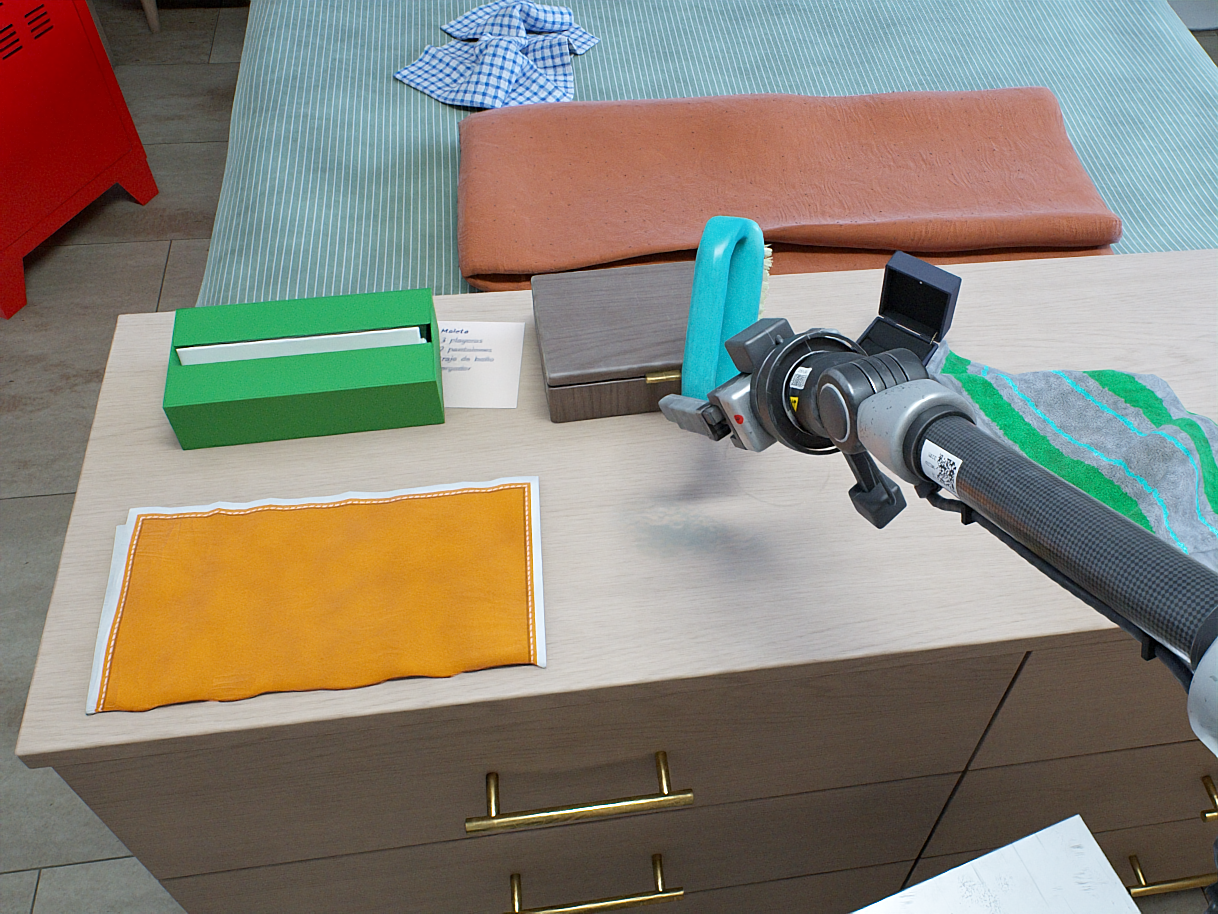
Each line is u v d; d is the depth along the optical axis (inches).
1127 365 39.70
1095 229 52.73
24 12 71.36
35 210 76.99
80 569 31.58
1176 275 42.97
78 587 31.22
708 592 32.58
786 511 34.61
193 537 32.25
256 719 29.18
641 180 53.65
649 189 53.31
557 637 31.31
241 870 36.24
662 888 40.39
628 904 39.96
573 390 35.13
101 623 30.54
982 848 46.94
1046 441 36.63
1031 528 17.67
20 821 56.70
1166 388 36.99
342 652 30.31
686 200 52.97
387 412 34.92
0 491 69.01
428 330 37.91
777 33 65.30
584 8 65.88
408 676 30.20
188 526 32.49
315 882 37.95
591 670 30.74
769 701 33.20
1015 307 41.19
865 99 58.20
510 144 53.02
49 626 30.42
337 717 29.43
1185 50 66.80
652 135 54.98
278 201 52.29
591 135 54.42
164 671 29.65
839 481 35.50
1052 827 35.83
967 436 19.64
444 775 33.38
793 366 24.73
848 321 40.10
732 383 26.70
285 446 34.81
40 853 55.80
